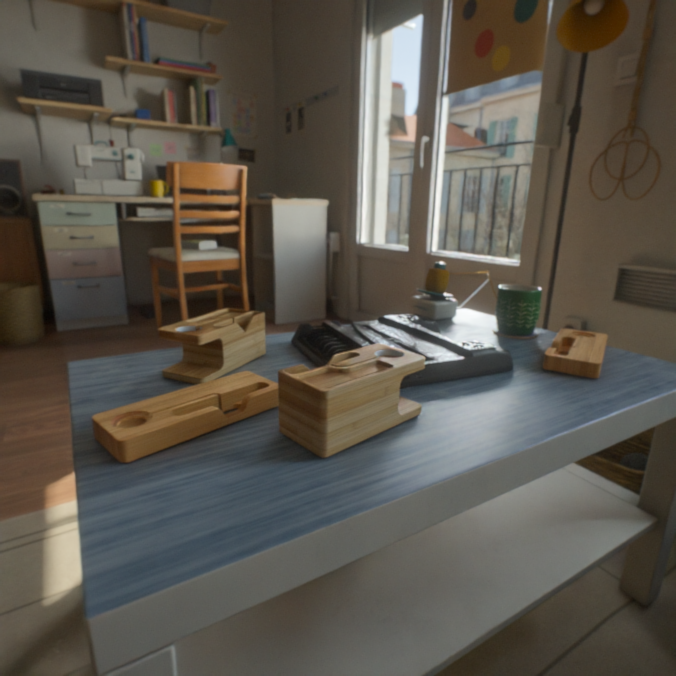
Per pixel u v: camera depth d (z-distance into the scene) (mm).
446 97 2035
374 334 801
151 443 460
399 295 2507
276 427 526
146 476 427
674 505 774
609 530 754
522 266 1778
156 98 3058
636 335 1366
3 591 840
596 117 1465
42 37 2680
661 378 703
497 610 599
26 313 2294
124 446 440
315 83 2921
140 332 2577
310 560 365
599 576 898
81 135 2893
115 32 2855
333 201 2916
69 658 718
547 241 1669
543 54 1623
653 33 1302
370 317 2729
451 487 438
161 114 3096
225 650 539
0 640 746
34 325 2346
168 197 2766
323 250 2858
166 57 3030
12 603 815
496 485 478
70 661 713
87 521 365
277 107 3435
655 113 1323
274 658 531
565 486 873
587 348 760
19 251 2476
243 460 456
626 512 800
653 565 805
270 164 3569
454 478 437
